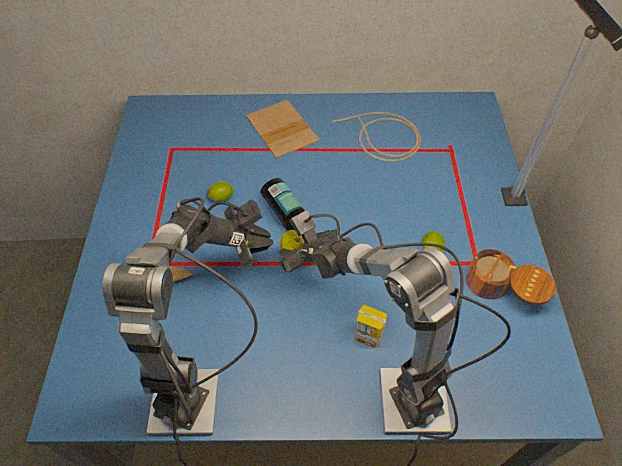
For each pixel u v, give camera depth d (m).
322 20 1.661
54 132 1.993
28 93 1.843
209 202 1.476
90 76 1.796
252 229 1.186
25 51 1.708
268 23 1.662
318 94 1.737
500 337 1.230
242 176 1.531
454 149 1.584
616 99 1.829
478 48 1.766
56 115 1.927
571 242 2.173
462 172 1.530
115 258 1.371
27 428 2.022
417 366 0.967
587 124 2.018
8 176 2.176
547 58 1.809
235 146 1.603
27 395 2.096
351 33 1.702
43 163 2.123
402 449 1.736
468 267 1.342
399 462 1.713
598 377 2.010
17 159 2.100
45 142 2.032
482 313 1.266
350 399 1.150
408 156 1.562
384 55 1.774
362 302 1.288
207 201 1.478
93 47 1.706
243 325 1.256
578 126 2.074
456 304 0.847
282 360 1.204
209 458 1.727
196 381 1.052
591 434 1.101
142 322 0.833
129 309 0.832
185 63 1.769
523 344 1.219
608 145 1.887
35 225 2.448
